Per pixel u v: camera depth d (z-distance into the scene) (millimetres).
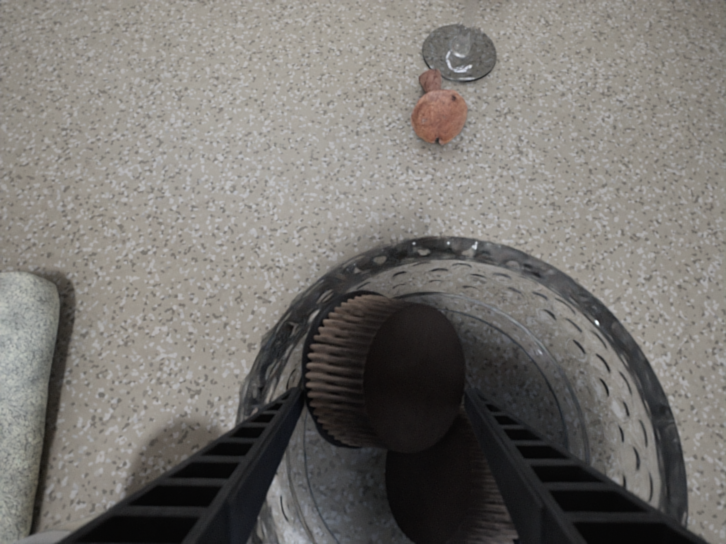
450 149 298
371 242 272
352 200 282
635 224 281
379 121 305
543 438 118
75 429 230
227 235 271
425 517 167
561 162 297
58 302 242
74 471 223
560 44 335
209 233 271
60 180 282
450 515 157
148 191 281
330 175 288
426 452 177
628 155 300
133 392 237
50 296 235
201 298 257
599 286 265
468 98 314
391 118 306
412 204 282
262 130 300
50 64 315
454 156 296
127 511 83
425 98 273
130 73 314
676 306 262
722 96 320
